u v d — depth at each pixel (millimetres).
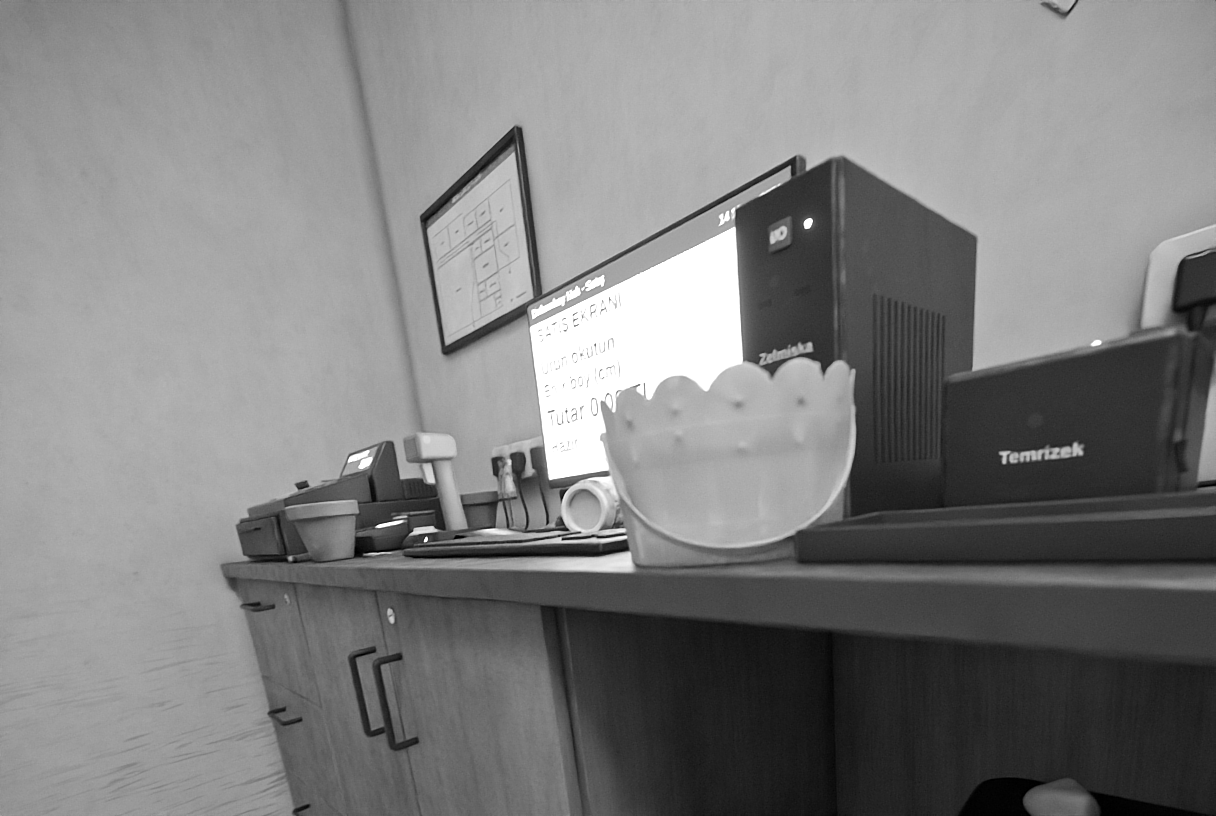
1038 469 447
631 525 462
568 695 612
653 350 877
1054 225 692
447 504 1119
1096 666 713
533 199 1272
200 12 1416
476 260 1441
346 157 1635
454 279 1523
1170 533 256
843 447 430
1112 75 639
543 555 674
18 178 1246
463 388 1625
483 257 1420
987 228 735
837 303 482
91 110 1308
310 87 1568
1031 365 437
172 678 1474
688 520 416
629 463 436
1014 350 742
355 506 1057
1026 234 711
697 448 397
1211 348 481
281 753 1617
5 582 1274
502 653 647
